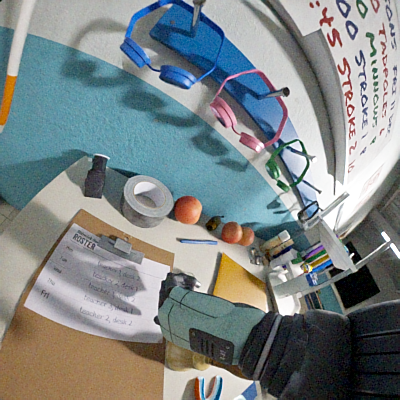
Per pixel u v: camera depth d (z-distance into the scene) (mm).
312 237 968
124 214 214
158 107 190
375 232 1449
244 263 395
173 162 288
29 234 61
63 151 185
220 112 148
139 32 70
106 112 167
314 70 113
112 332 77
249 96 172
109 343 64
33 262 52
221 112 148
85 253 121
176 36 83
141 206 211
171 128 228
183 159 286
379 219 1013
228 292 253
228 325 60
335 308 1877
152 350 88
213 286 252
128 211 203
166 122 216
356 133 201
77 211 145
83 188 174
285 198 436
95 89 123
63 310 52
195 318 71
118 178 261
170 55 118
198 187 354
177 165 296
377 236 1378
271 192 402
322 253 1147
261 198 419
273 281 438
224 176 336
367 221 1754
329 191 446
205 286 239
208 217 435
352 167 316
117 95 150
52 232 94
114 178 251
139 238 215
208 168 313
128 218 214
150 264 193
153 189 285
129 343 79
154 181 282
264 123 213
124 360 57
